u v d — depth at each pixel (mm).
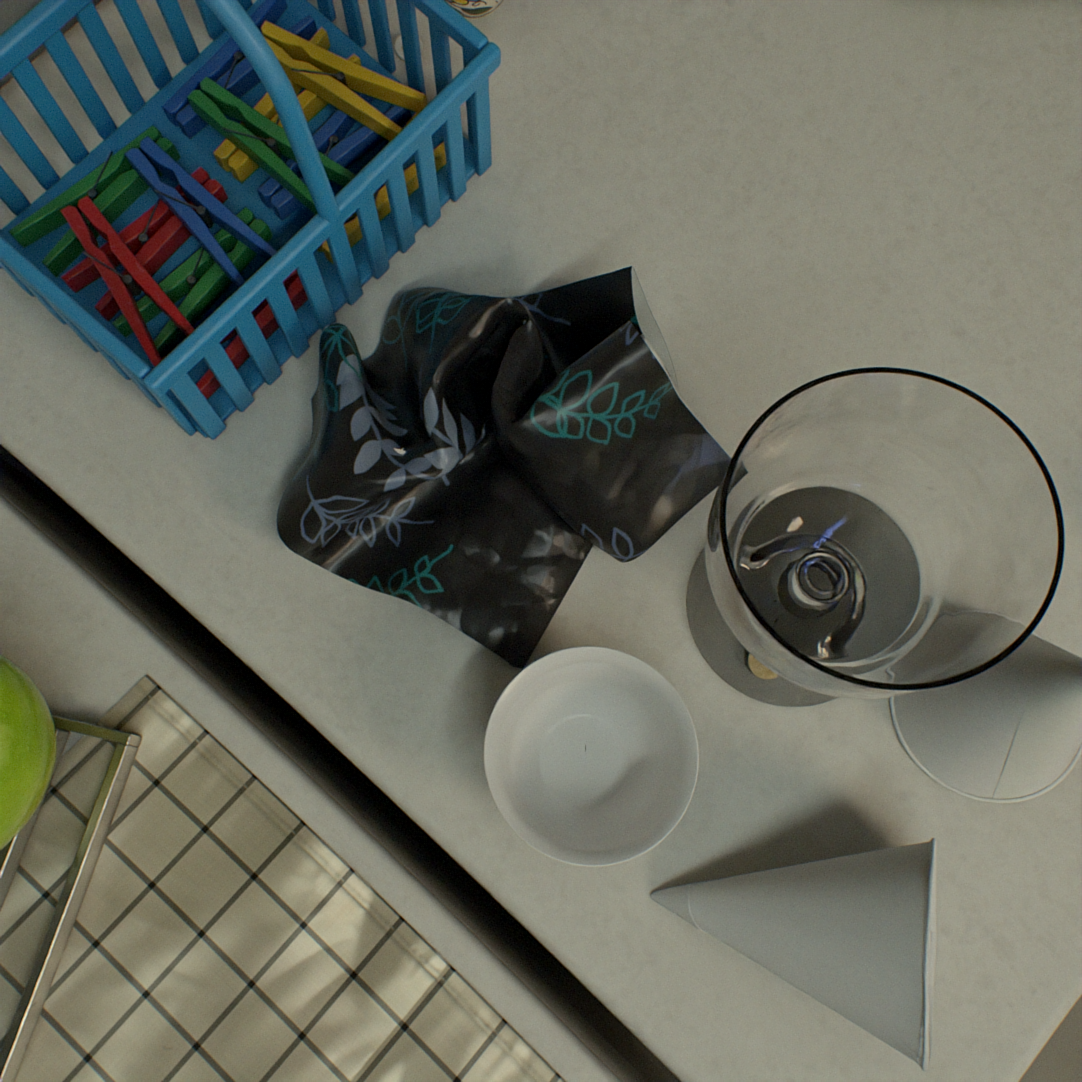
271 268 421
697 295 500
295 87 508
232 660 705
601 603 469
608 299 455
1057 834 452
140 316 471
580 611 468
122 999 432
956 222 509
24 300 493
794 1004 436
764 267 504
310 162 395
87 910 438
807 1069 431
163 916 438
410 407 461
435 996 433
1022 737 411
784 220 509
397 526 473
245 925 438
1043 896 447
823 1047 433
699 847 448
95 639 462
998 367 495
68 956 435
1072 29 530
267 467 479
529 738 449
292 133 380
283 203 491
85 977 433
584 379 416
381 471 432
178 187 491
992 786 445
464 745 455
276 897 440
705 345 495
